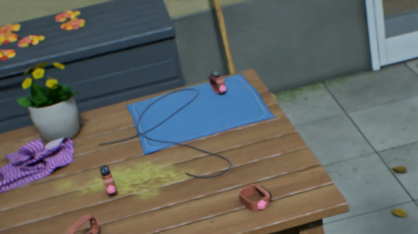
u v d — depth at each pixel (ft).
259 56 12.126
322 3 11.914
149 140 5.960
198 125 6.034
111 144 6.029
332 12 12.013
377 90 11.901
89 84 9.809
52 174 5.776
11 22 11.182
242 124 5.912
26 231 5.148
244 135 5.764
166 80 9.992
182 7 11.553
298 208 4.809
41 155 5.825
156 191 5.293
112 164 5.742
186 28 11.692
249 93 6.368
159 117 6.284
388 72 12.383
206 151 5.634
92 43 9.640
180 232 4.814
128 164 5.698
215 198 5.081
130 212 5.120
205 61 11.996
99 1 11.279
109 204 5.256
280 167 5.273
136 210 5.128
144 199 5.231
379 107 11.408
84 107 9.940
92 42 9.646
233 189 5.137
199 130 5.954
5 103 9.718
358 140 10.686
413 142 10.392
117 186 5.447
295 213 4.768
